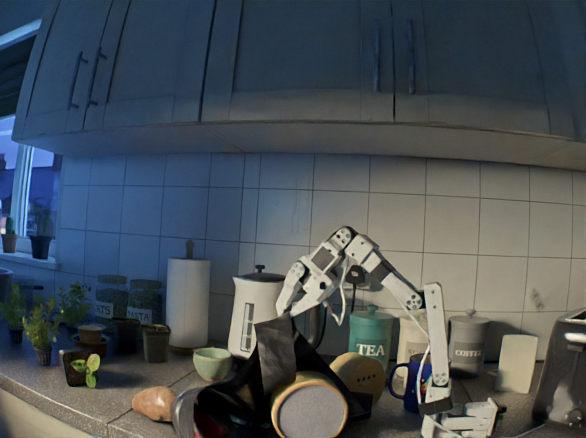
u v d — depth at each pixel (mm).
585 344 497
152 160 1221
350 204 1094
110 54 920
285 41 830
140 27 912
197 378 823
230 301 1147
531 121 711
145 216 1216
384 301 1062
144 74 898
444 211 1042
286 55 828
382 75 779
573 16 704
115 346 954
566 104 693
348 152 1078
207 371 800
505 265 999
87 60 936
